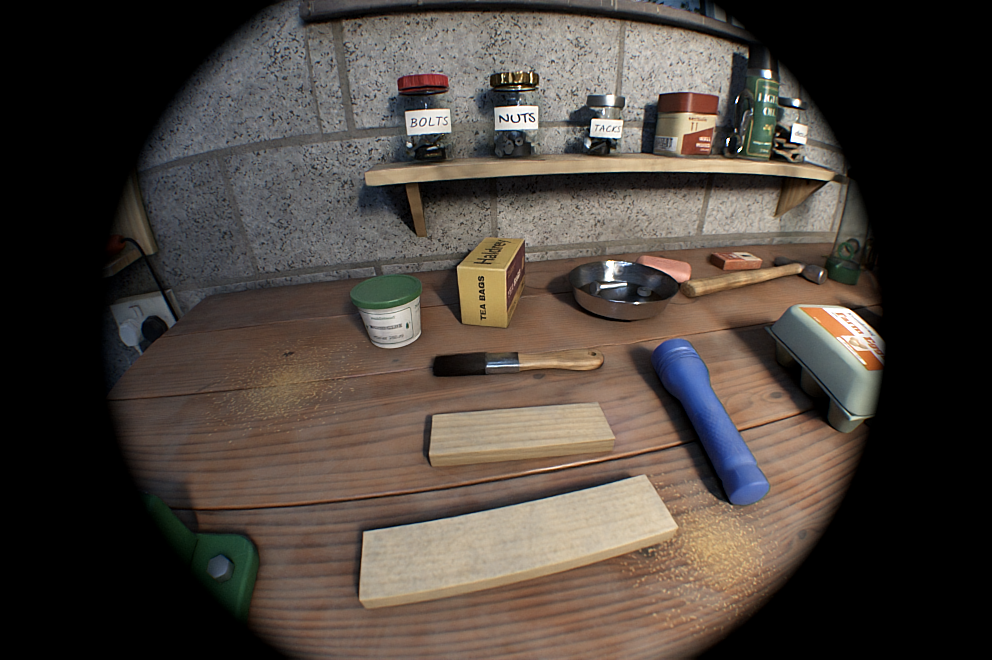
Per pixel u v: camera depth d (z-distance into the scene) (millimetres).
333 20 434
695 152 512
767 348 390
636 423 303
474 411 324
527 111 451
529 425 286
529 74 434
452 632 172
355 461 278
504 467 270
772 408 305
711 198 672
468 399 339
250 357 415
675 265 560
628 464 266
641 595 183
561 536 205
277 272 611
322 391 356
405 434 303
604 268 544
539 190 614
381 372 383
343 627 172
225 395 352
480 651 163
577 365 364
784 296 509
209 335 468
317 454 284
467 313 456
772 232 738
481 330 453
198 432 303
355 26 442
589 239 677
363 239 607
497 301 435
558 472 263
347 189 561
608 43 504
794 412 298
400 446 291
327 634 167
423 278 617
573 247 682
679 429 293
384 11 436
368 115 509
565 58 509
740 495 214
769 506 221
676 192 655
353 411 329
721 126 599
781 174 532
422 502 245
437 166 454
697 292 499
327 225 584
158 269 562
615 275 546
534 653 161
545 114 549
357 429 309
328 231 590
